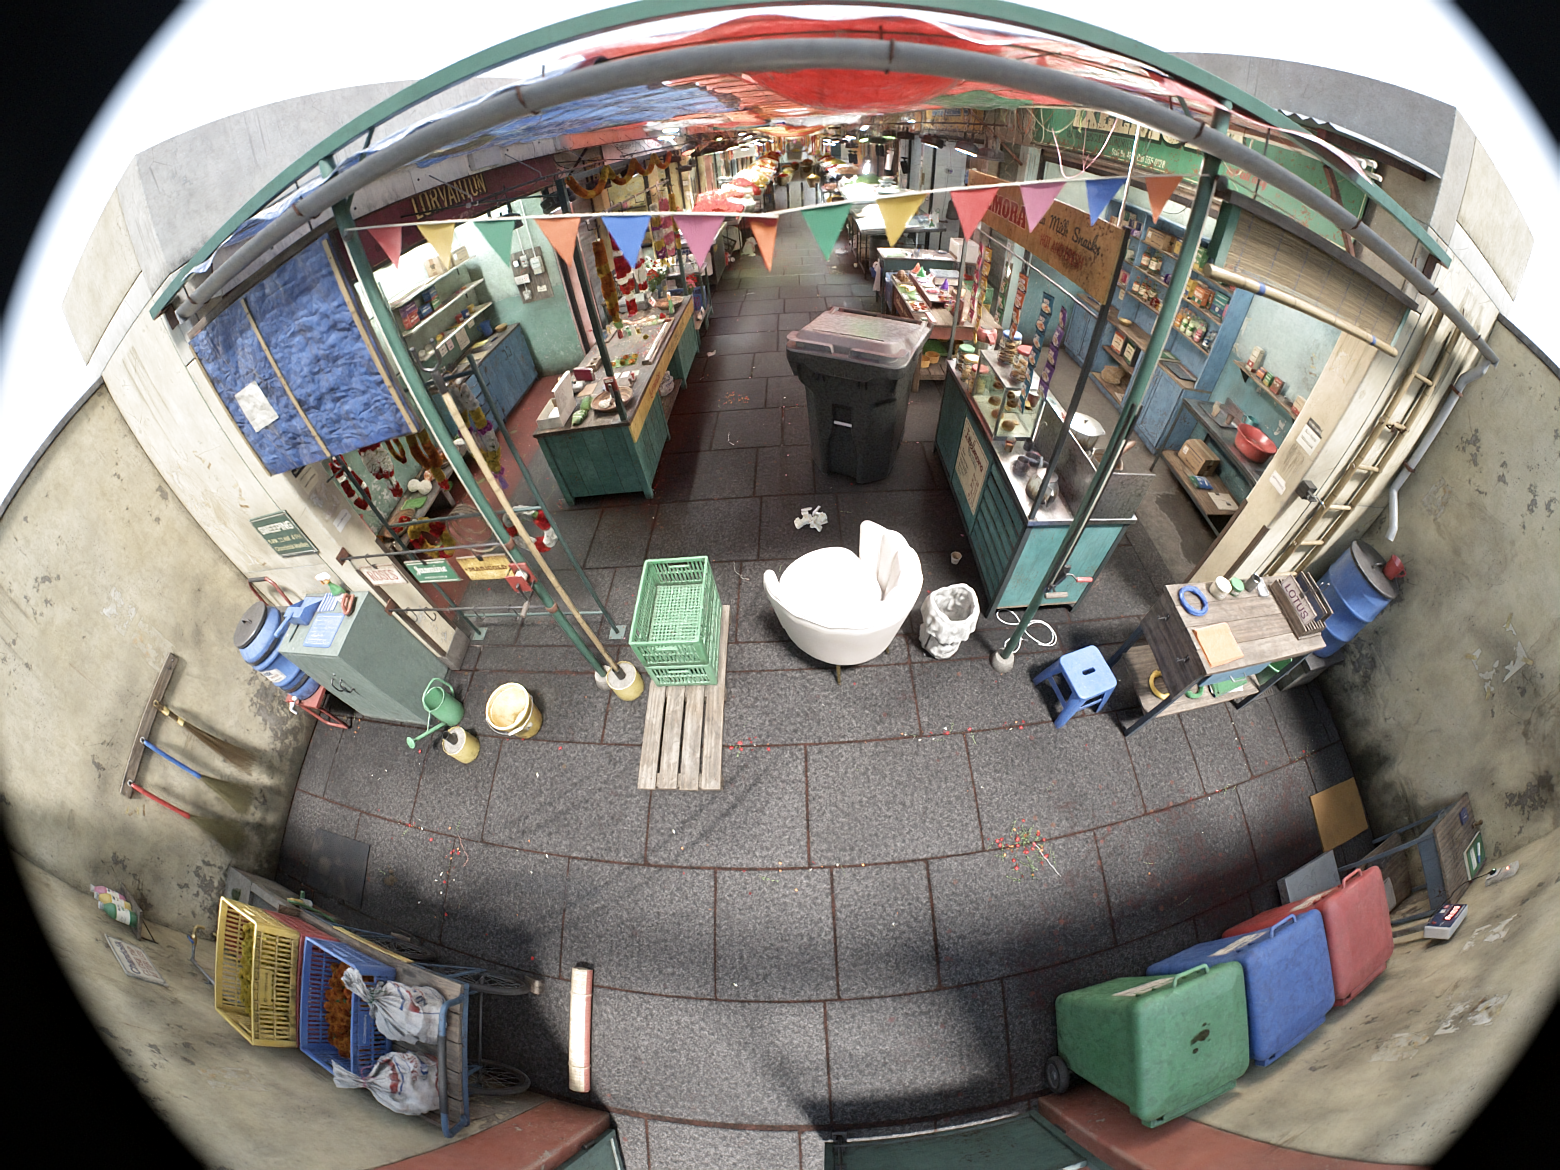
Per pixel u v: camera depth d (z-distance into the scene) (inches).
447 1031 35.13
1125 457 153.56
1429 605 54.80
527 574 70.81
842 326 115.57
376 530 121.80
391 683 80.72
